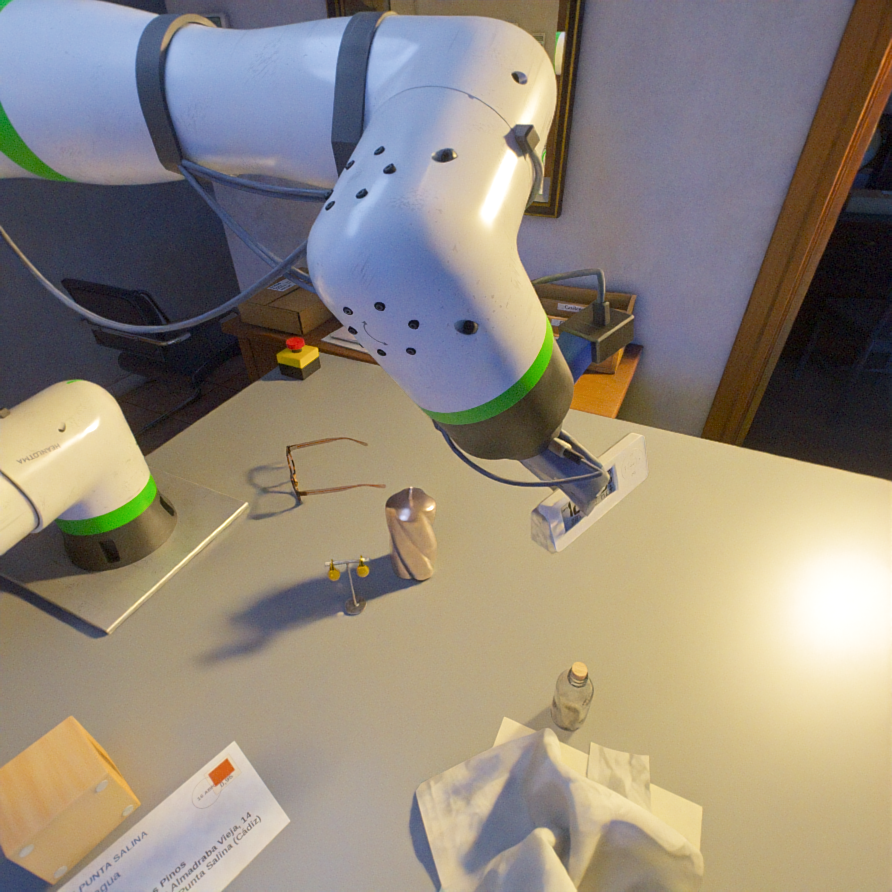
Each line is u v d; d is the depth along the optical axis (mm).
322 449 995
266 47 325
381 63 301
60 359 2472
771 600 710
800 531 808
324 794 534
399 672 637
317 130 326
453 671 637
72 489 649
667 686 617
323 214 248
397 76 296
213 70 336
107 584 738
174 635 683
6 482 584
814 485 891
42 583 741
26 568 763
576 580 742
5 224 2145
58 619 705
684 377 1382
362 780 543
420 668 640
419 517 671
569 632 676
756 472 920
